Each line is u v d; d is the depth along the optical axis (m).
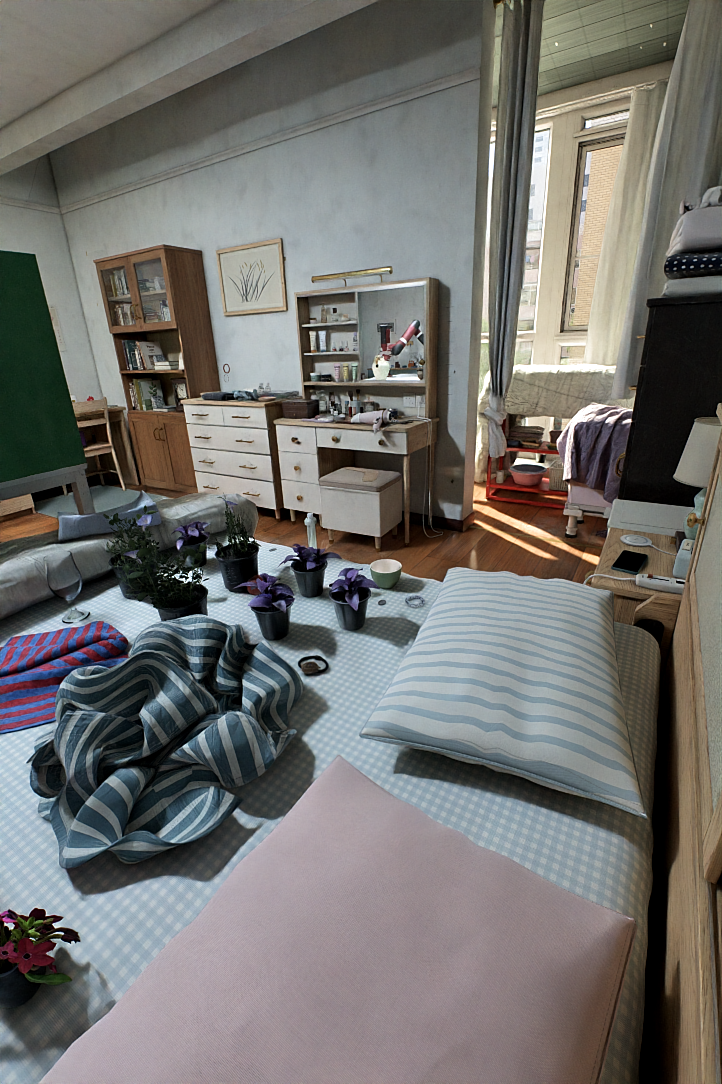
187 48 2.387
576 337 3.769
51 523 3.659
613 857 0.640
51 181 4.102
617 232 3.255
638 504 1.879
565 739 0.707
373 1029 0.392
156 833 0.688
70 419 1.825
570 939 0.472
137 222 3.776
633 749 0.816
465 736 0.741
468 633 0.931
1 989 0.487
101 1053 0.394
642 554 1.437
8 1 2.139
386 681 0.996
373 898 0.489
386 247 2.817
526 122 2.340
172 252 3.337
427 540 3.067
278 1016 0.396
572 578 2.511
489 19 2.281
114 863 0.659
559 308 3.784
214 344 3.782
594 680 0.812
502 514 3.470
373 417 2.765
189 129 3.244
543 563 2.691
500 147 2.474
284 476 3.266
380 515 2.791
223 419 3.381
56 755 0.718
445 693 0.805
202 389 3.751
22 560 1.314
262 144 2.992
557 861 0.638
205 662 0.931
